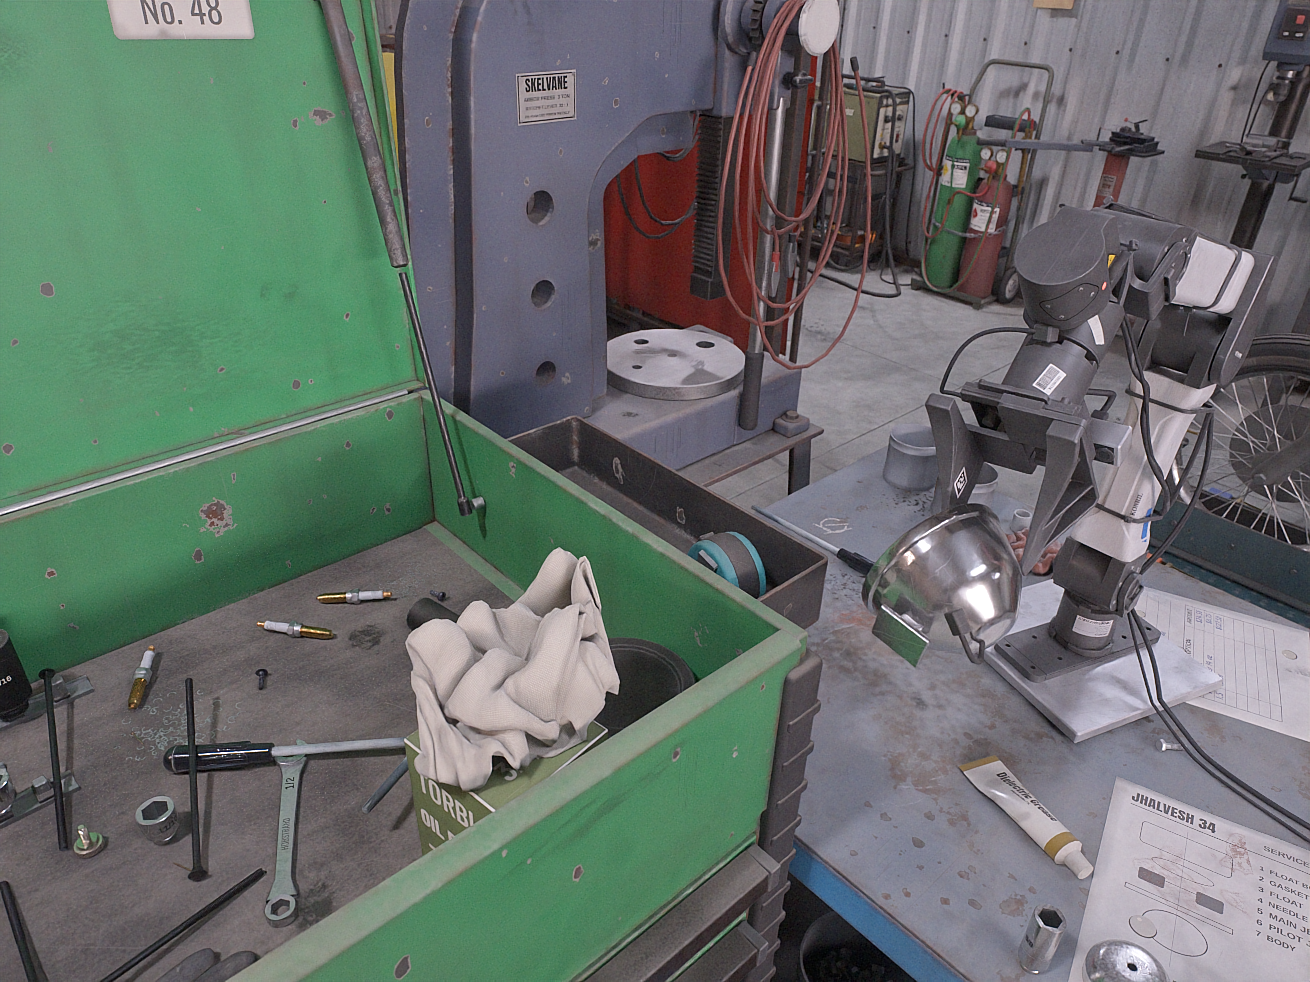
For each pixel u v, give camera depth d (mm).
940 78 4884
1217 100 3962
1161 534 2550
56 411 810
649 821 626
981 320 4622
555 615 596
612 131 1146
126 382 841
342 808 738
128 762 771
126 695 838
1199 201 4168
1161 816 880
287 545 976
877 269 5302
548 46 1038
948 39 4757
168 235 823
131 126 775
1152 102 4176
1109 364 4175
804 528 1298
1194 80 4024
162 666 872
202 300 861
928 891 803
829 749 943
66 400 813
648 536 787
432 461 1052
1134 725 984
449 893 505
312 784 757
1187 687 1013
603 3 1063
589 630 614
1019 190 4427
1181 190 4208
